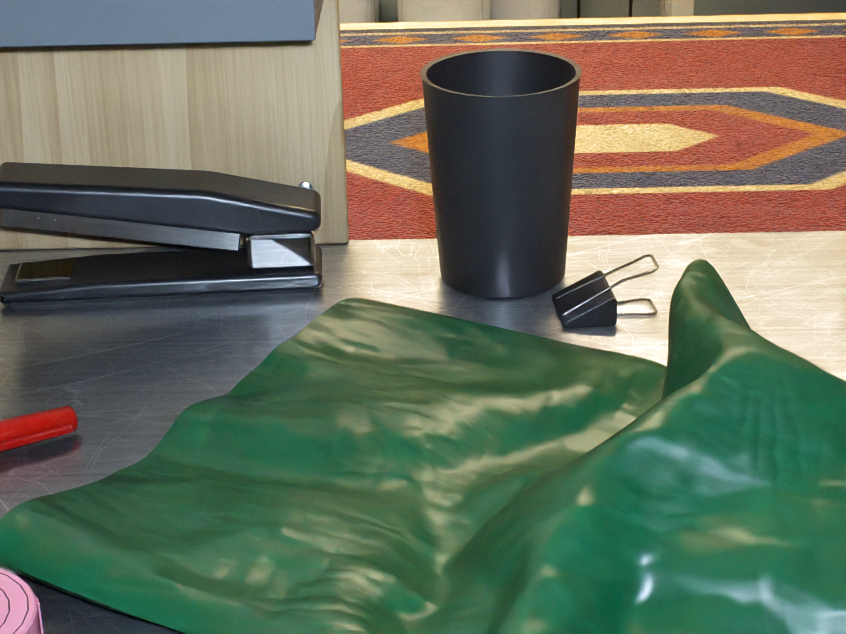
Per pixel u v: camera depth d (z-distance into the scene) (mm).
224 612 626
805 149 1390
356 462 732
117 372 824
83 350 845
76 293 886
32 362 835
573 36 1664
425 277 909
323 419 752
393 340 830
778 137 1415
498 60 900
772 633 608
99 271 897
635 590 620
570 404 764
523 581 612
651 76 1556
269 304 885
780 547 622
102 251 948
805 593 613
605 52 1620
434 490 717
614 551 623
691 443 641
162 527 683
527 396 763
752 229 1254
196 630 623
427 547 677
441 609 639
